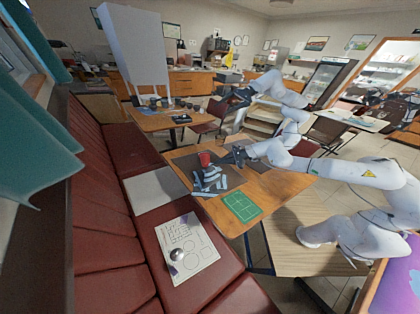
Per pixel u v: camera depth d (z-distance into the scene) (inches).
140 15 69.44
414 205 13.91
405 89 117.03
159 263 27.04
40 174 14.00
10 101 10.39
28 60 41.59
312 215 34.29
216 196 28.70
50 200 16.22
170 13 124.99
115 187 35.98
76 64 96.83
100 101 62.93
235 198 28.58
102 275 15.59
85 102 60.41
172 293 23.92
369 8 116.07
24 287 10.57
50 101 39.48
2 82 12.26
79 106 54.33
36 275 11.15
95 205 22.68
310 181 34.69
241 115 83.16
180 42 144.46
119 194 35.66
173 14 126.46
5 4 33.40
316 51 154.40
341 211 58.18
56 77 45.91
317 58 156.23
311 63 162.21
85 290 12.81
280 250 27.45
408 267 21.33
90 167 29.65
